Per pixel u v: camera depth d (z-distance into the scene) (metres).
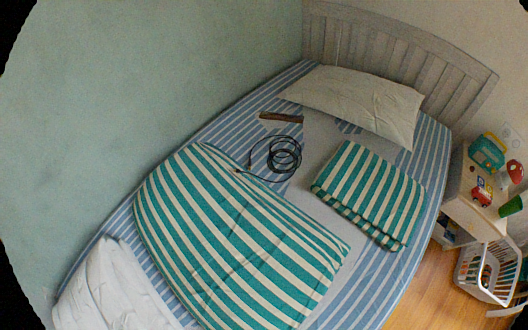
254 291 0.298
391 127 0.483
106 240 0.339
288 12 0.668
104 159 0.418
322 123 0.636
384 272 0.348
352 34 0.658
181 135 0.649
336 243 0.387
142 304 0.257
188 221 0.384
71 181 0.328
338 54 0.811
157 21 0.338
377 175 0.466
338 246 0.382
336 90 0.612
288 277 0.322
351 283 0.350
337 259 0.362
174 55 0.447
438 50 0.430
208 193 0.436
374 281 0.341
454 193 0.468
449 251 0.652
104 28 0.233
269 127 0.643
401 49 0.563
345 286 0.348
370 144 0.570
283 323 0.263
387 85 0.599
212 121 0.675
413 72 0.593
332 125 0.628
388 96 0.551
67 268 0.335
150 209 0.408
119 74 0.343
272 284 0.310
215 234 0.370
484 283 0.424
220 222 0.389
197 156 0.516
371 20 0.545
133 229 0.454
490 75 0.304
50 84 0.176
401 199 0.421
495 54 0.247
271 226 0.395
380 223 0.400
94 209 0.437
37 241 0.196
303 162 0.551
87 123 0.323
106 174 0.443
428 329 0.435
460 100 0.489
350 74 0.675
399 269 0.340
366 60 0.710
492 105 0.366
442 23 0.356
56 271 0.271
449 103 0.528
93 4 0.165
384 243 0.381
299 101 0.672
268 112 0.684
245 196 0.443
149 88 0.445
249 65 0.715
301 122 0.640
